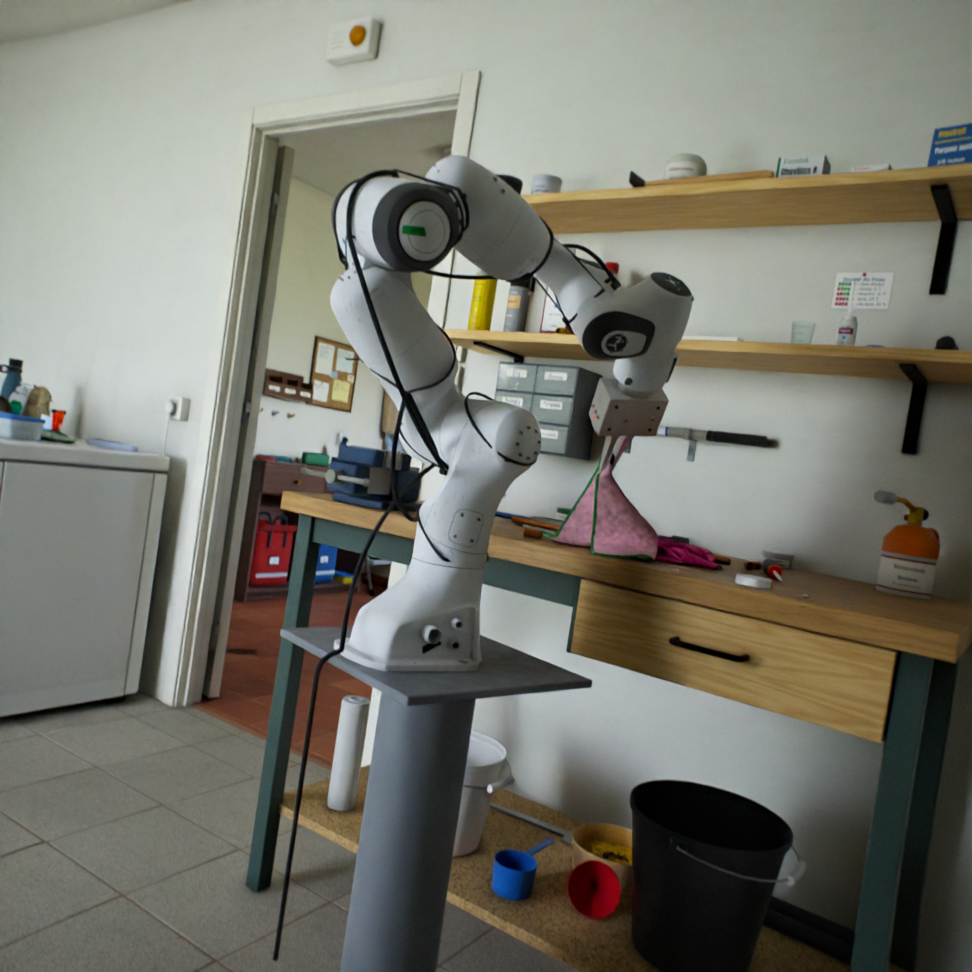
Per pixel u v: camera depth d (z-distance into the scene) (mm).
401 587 1208
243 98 2886
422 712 1190
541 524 1857
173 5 3125
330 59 2601
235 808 2223
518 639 2168
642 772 1965
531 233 1122
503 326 2245
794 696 1234
